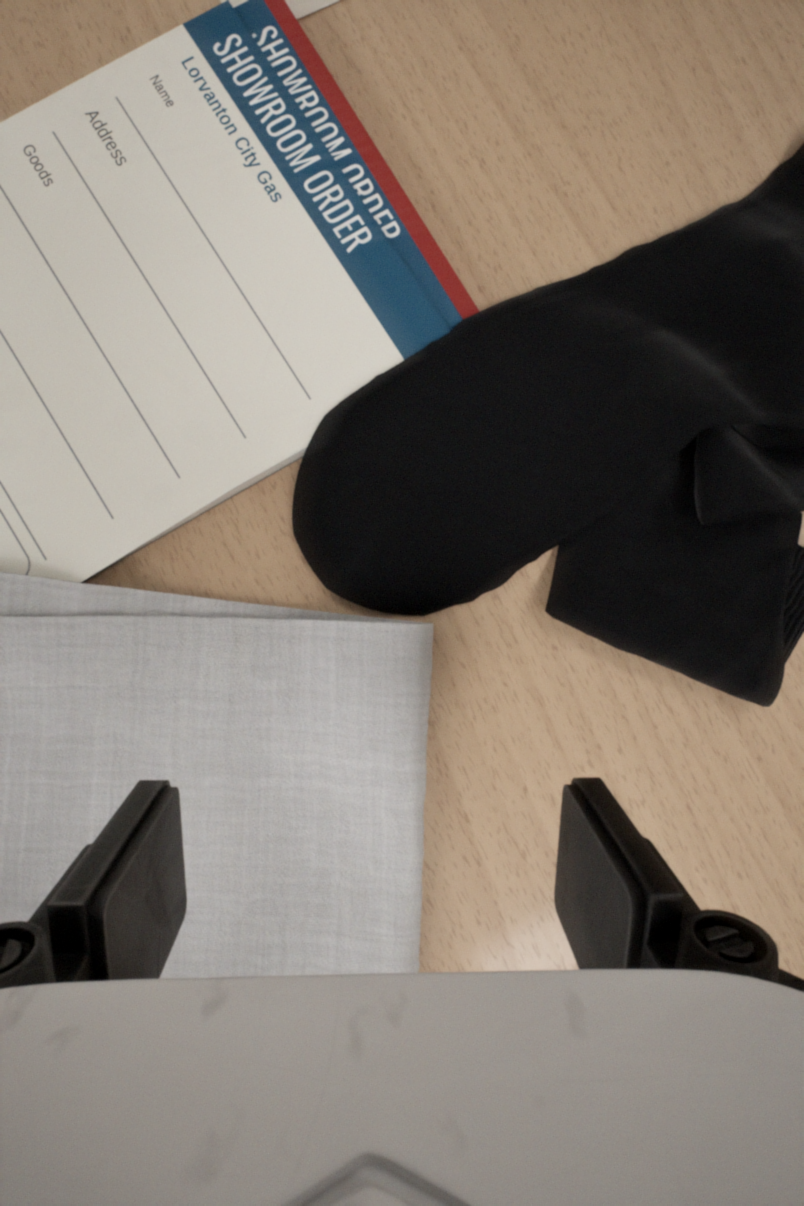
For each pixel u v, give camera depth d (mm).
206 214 209
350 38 225
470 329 207
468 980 62
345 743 197
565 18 228
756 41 230
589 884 114
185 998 59
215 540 209
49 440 202
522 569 211
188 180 210
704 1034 57
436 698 207
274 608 206
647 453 197
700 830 206
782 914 204
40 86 220
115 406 203
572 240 221
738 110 227
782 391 199
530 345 210
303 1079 51
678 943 95
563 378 211
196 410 204
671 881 97
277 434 204
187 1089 50
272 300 208
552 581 204
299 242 209
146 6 224
